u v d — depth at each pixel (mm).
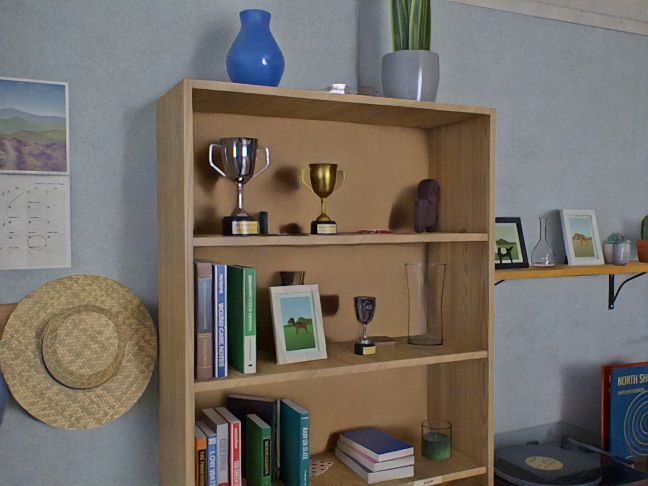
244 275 1390
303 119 1695
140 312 1524
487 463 1654
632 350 2317
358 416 1793
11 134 1424
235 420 1403
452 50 1938
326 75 1759
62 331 1349
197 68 1604
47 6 1453
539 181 2104
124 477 1555
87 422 1410
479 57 1983
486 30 1992
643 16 2291
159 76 1564
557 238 2145
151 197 1564
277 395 1685
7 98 1418
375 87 1827
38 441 1470
